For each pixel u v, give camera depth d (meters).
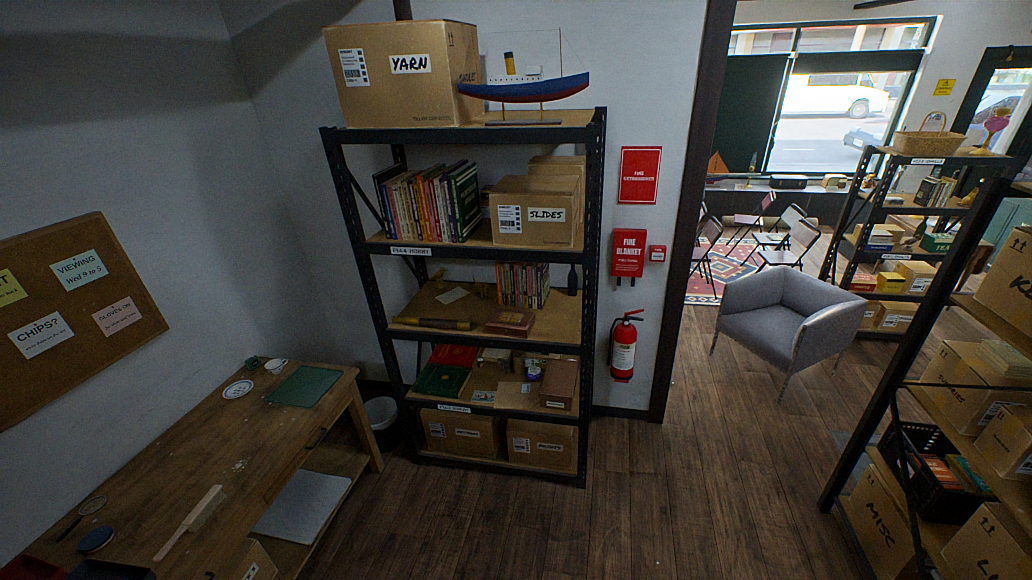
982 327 3.774
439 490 2.549
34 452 1.500
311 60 2.136
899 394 3.097
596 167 1.584
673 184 2.113
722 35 1.744
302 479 2.420
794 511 2.349
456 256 1.851
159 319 1.871
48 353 1.498
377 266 2.728
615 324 2.609
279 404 2.063
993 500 1.603
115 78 1.674
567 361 2.488
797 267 4.931
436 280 2.542
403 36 1.477
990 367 1.550
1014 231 1.442
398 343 3.049
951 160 2.836
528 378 2.529
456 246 1.835
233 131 2.211
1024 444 1.343
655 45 1.827
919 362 3.396
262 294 2.467
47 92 1.474
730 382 3.277
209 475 1.715
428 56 1.496
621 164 2.106
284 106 2.289
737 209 6.159
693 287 4.595
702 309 4.212
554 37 1.883
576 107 2.015
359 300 2.907
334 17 2.012
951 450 1.963
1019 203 4.279
